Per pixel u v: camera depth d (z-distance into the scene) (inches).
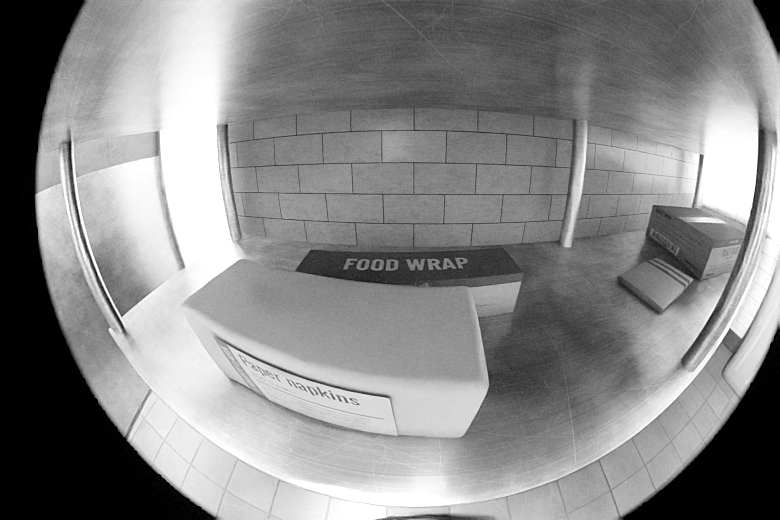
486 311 12.45
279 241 21.59
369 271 12.36
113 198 10.72
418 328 6.24
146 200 18.26
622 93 6.54
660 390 3.29
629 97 6.72
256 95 9.23
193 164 21.72
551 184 22.57
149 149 18.59
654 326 7.50
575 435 3.77
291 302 6.81
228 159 19.10
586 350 8.23
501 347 9.95
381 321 6.49
